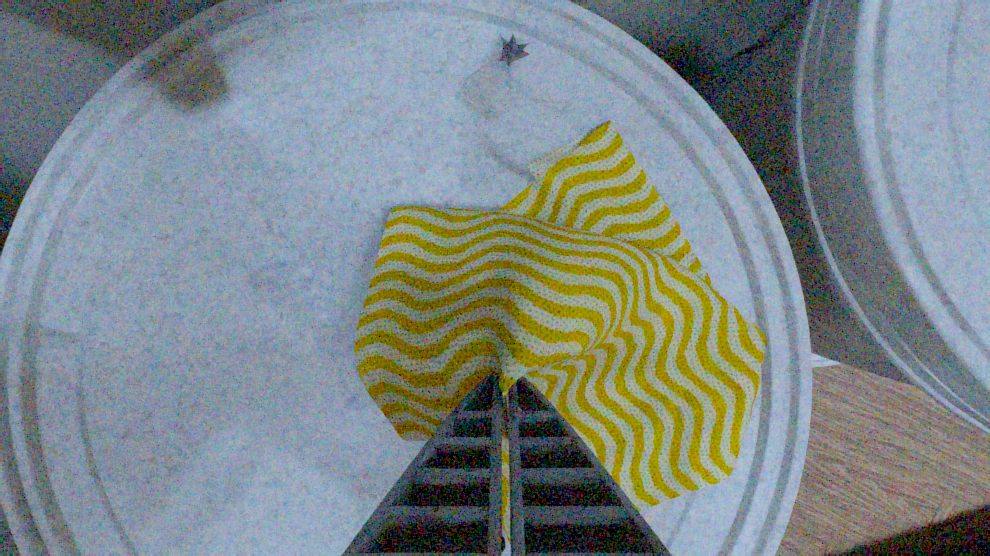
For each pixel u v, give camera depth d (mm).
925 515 1010
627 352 226
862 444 1015
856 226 247
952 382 250
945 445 1010
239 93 246
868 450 1014
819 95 259
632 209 233
